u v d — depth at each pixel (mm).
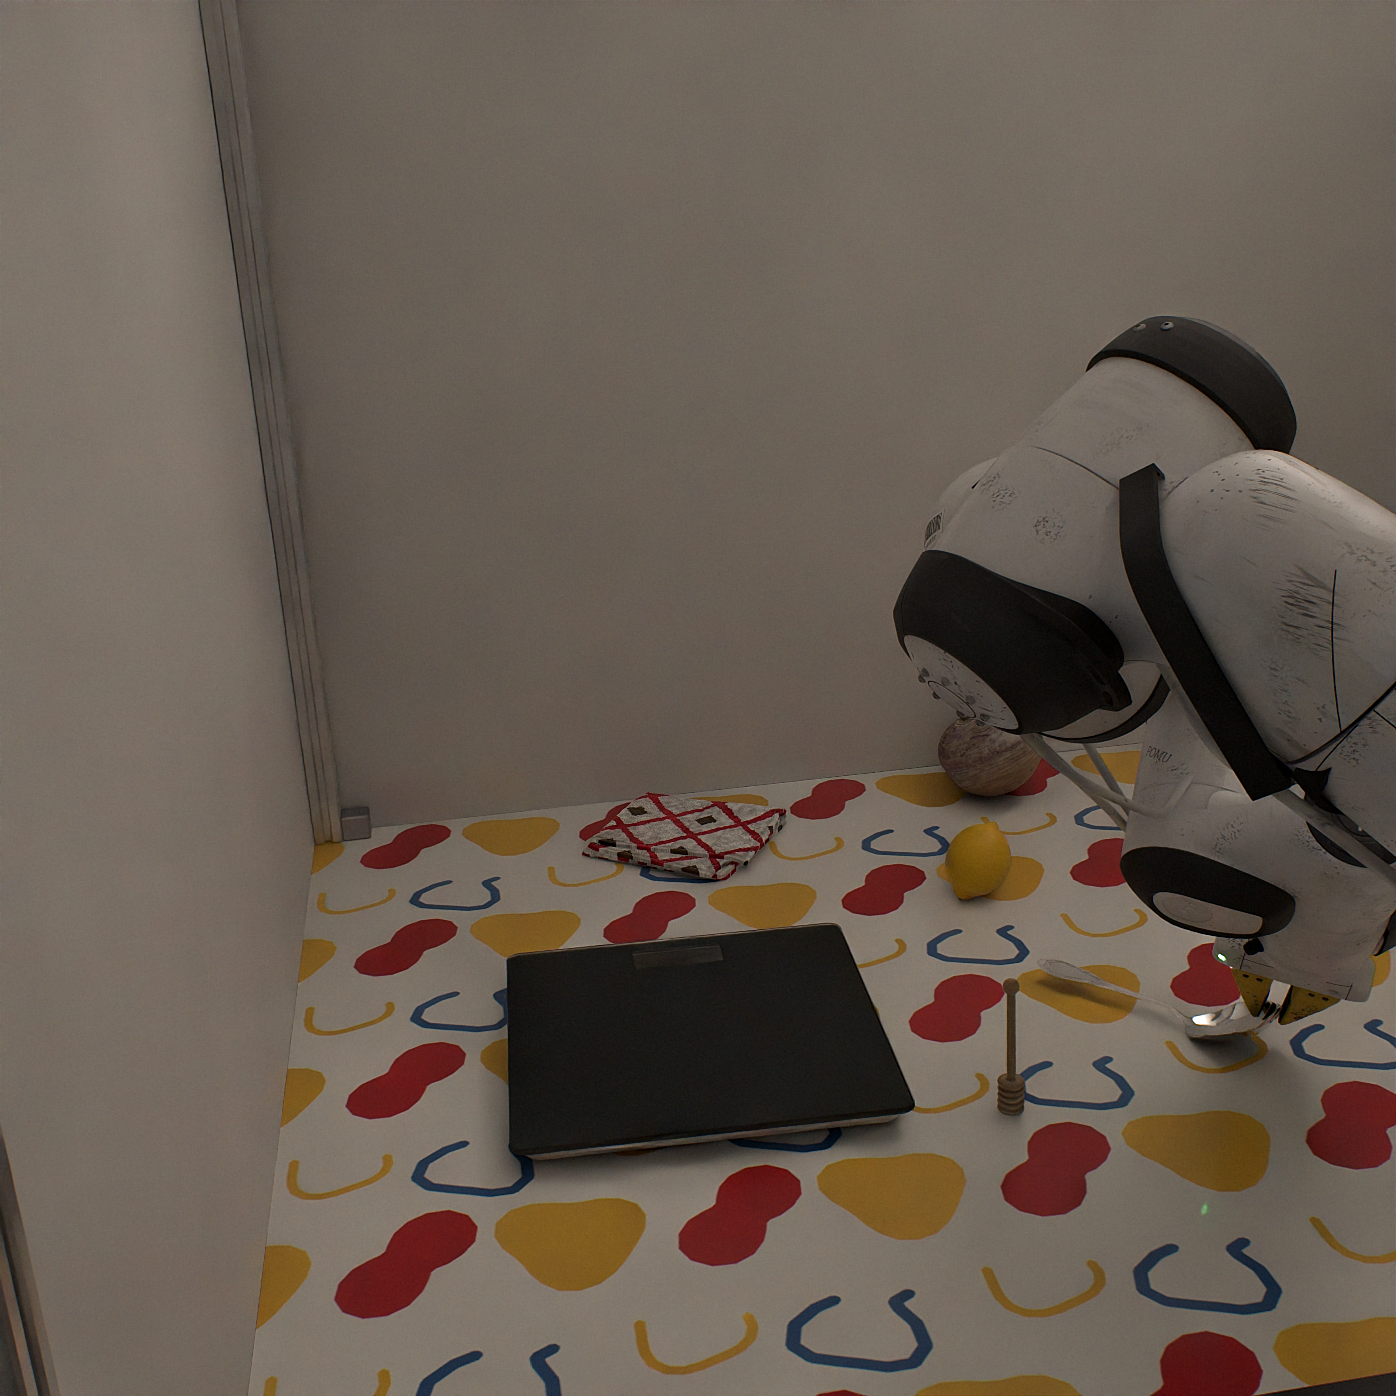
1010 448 789
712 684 1834
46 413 755
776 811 1755
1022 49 1669
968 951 1498
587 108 1620
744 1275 1102
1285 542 667
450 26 1577
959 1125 1248
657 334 1701
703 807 1789
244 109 1543
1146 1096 1272
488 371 1686
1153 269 1764
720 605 1806
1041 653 736
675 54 1618
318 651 1725
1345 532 669
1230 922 1089
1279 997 1397
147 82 1157
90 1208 689
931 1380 1004
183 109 1332
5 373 689
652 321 1696
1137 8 1675
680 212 1666
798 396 1746
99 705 803
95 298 895
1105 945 1496
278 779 1515
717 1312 1069
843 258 1707
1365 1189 1154
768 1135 1248
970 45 1660
